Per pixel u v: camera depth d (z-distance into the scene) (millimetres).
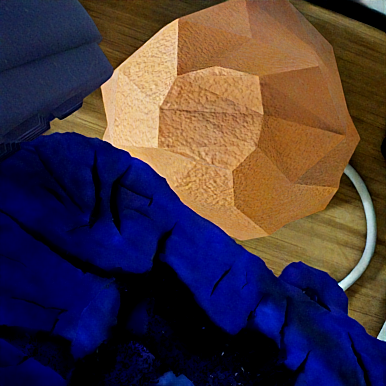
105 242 69
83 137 77
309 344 74
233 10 217
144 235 72
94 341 62
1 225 64
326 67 267
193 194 201
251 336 73
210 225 78
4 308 58
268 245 356
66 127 344
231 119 183
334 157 210
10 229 64
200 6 341
